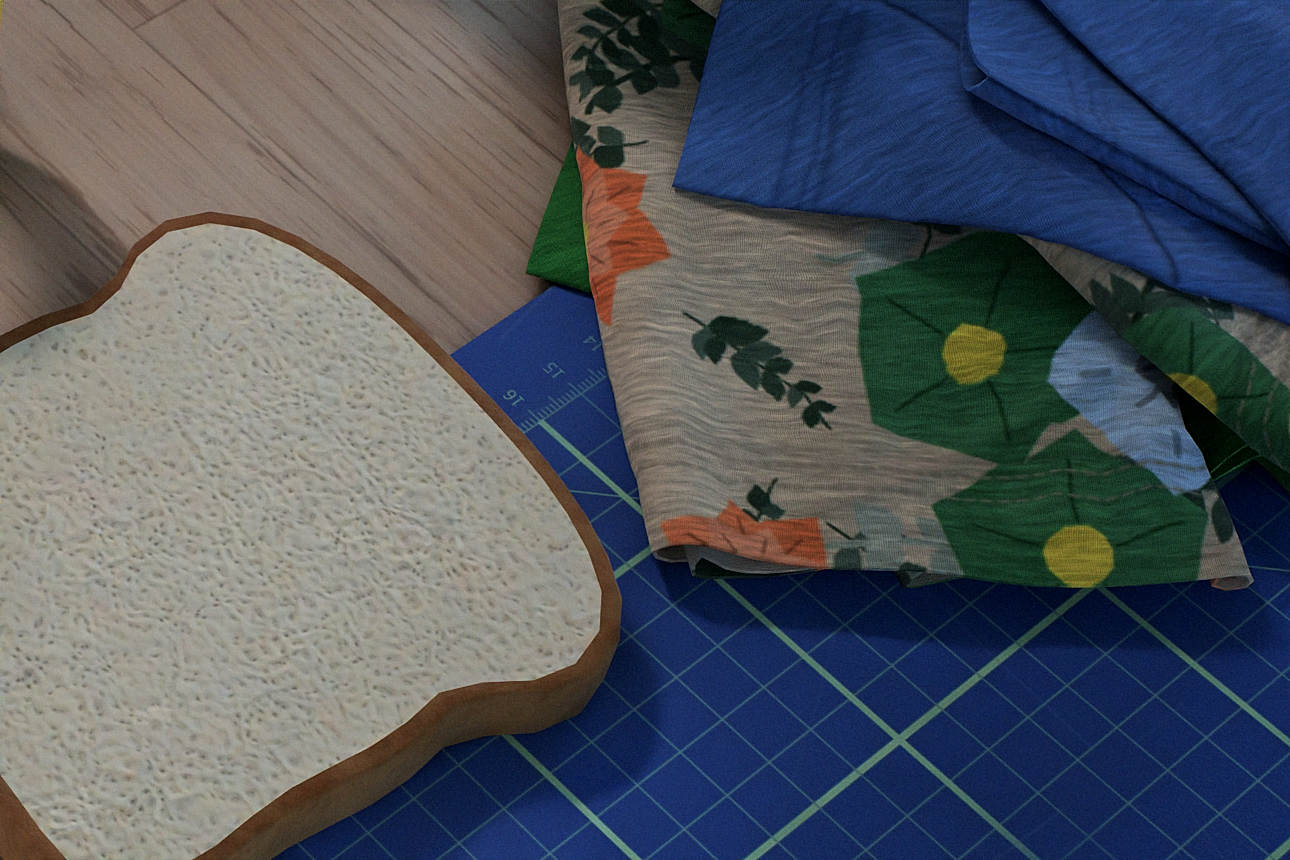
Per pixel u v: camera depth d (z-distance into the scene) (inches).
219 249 20.98
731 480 20.43
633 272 21.29
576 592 19.57
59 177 22.09
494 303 21.75
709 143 21.66
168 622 19.16
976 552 20.28
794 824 19.34
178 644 19.08
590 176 21.97
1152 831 19.55
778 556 20.13
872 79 21.57
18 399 20.08
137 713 18.76
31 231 21.77
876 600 20.40
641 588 20.29
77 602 19.19
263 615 19.26
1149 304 20.62
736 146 21.60
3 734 18.58
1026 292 21.04
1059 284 21.06
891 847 19.30
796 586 20.41
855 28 21.85
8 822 18.28
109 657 18.97
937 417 20.88
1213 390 20.46
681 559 20.38
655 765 19.50
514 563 19.66
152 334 20.50
